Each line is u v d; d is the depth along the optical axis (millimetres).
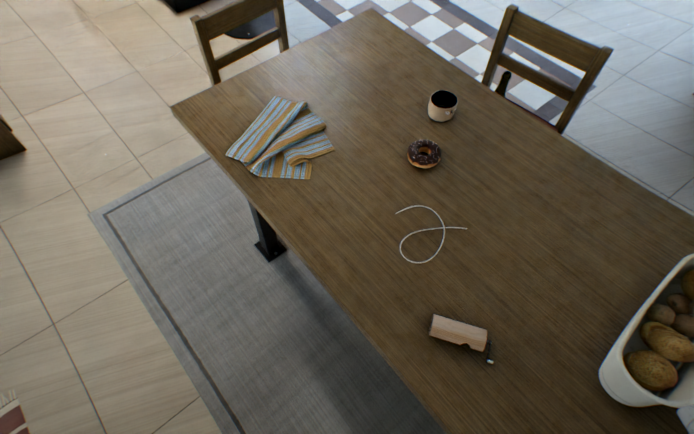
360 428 1680
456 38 2973
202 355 1825
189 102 1553
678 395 956
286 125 1476
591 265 1210
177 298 1961
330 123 1502
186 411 1720
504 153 1427
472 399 1024
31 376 1803
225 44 2936
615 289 1174
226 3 3182
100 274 2031
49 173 2344
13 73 2745
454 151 1433
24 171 2350
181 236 2131
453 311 1136
